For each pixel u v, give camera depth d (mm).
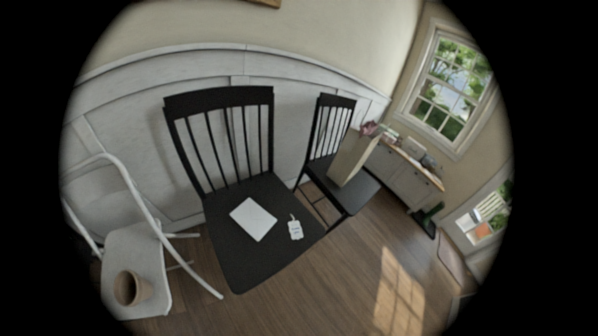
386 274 608
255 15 231
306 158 730
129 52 107
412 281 518
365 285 567
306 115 673
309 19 301
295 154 867
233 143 543
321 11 283
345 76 591
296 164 961
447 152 758
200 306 373
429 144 944
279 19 269
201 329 272
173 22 134
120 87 140
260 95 397
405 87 980
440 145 819
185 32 175
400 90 1049
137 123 241
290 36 334
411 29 482
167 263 484
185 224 672
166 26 130
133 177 315
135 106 209
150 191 403
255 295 503
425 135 956
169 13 108
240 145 561
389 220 999
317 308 471
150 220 268
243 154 606
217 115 417
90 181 126
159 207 482
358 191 643
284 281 591
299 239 417
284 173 953
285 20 279
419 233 872
